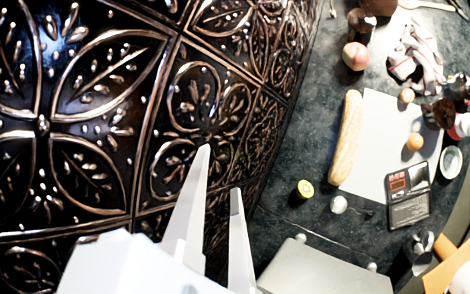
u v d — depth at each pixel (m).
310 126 0.547
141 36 0.137
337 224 0.490
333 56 0.512
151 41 0.149
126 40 0.128
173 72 0.185
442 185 0.325
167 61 0.173
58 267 0.107
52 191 0.106
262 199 0.609
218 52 0.223
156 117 0.188
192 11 0.165
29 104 0.076
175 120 0.212
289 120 0.576
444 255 0.326
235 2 0.211
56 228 0.110
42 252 0.093
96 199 0.148
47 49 0.075
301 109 0.561
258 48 0.297
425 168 0.356
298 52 0.461
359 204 0.464
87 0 0.083
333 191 0.505
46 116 0.091
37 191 0.092
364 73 0.467
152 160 0.201
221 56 0.232
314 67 0.542
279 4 0.298
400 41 0.391
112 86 0.135
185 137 0.235
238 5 0.216
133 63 0.143
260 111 0.389
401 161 0.408
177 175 0.246
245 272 0.103
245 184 0.472
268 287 0.271
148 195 0.211
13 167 0.070
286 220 0.568
